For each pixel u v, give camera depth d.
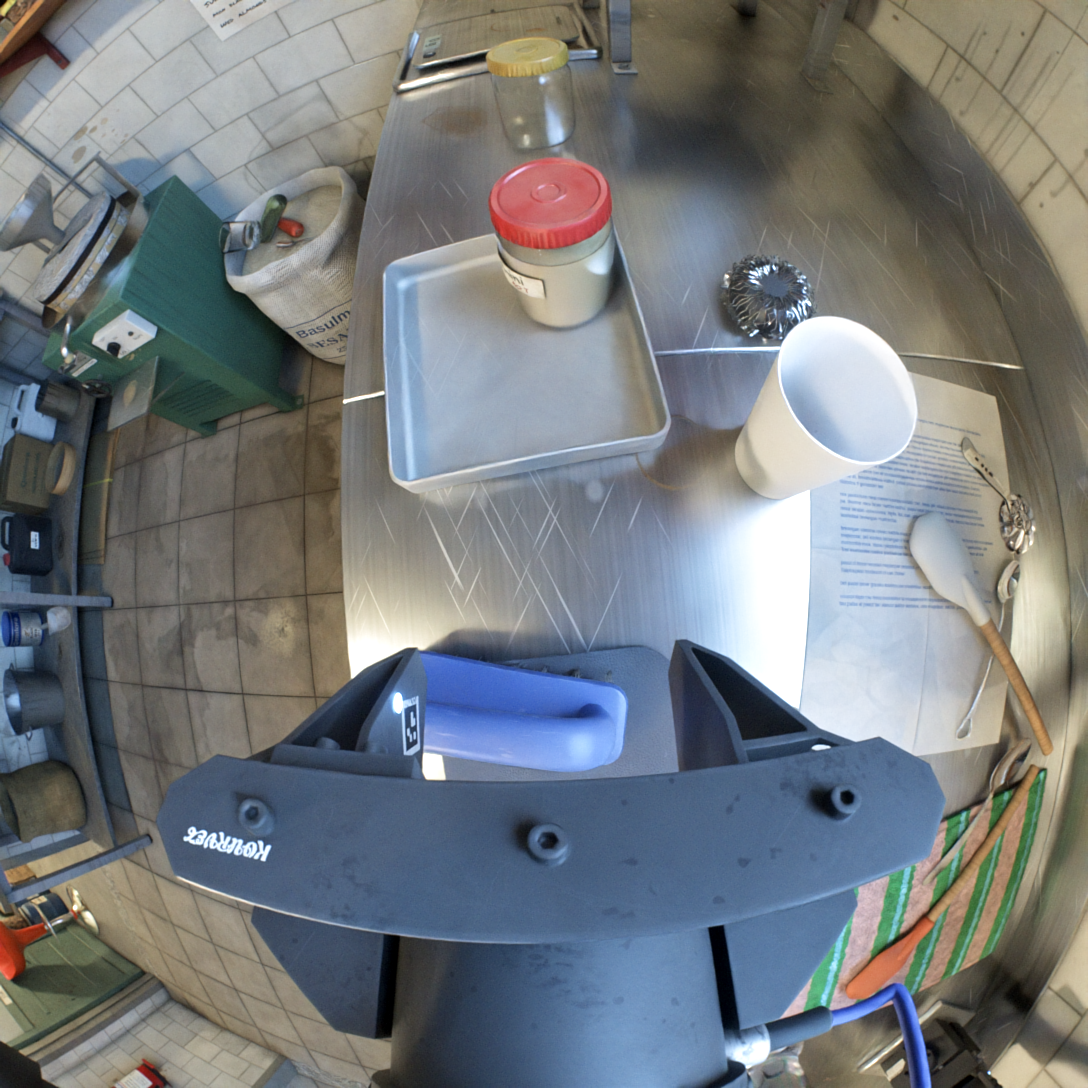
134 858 1.263
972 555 0.268
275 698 1.240
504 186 0.218
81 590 1.403
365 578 0.316
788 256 0.307
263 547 1.290
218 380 1.034
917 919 0.235
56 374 1.246
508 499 0.310
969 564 0.256
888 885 0.245
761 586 0.287
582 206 0.211
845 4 0.182
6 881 0.468
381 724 0.091
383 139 0.369
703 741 0.098
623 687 0.287
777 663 0.281
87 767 1.105
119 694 1.326
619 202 0.327
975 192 0.241
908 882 0.243
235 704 1.255
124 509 1.397
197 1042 0.938
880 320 0.294
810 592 0.282
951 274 0.289
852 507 0.284
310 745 0.097
